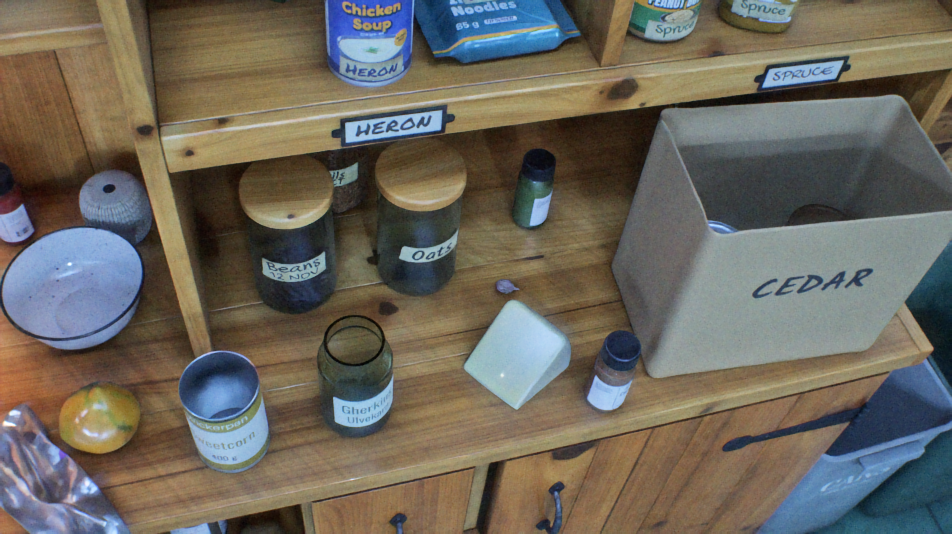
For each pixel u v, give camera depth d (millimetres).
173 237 837
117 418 900
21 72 984
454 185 956
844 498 1735
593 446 1035
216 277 1064
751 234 840
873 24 919
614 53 830
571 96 834
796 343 1025
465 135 1237
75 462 890
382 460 941
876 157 1027
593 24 837
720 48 872
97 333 941
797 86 905
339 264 1089
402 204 945
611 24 802
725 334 977
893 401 1703
